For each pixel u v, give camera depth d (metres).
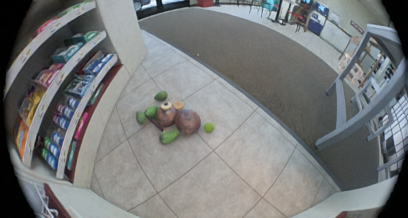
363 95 0.797
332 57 1.407
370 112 0.122
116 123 0.543
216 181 0.410
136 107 0.609
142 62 0.874
